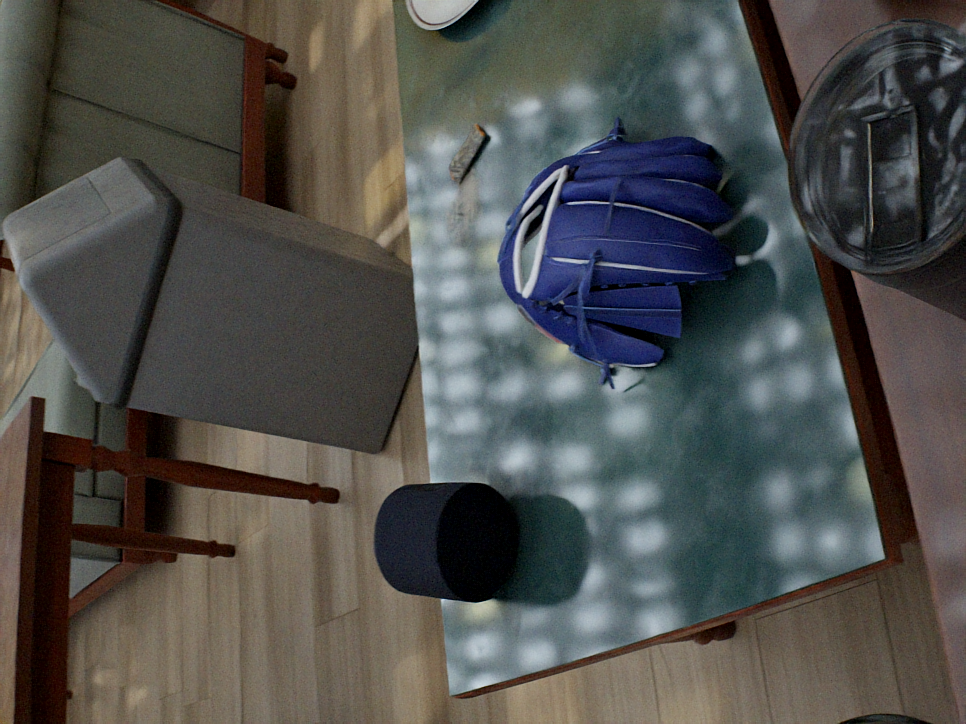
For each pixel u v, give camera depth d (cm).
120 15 245.6
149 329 172.3
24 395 326.5
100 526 238.5
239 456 269.5
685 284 91.3
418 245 128.9
